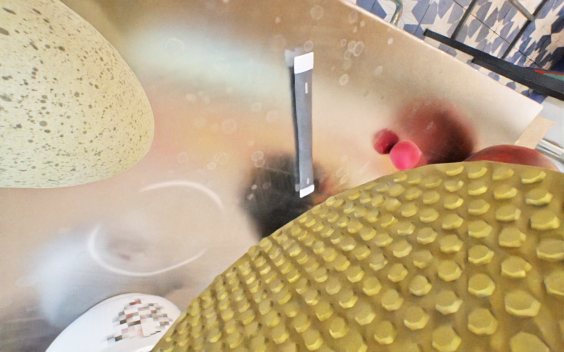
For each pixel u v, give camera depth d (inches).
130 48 5.19
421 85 9.76
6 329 7.37
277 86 7.10
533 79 43.53
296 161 8.91
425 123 11.17
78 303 7.90
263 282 2.67
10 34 3.00
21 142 3.18
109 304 7.66
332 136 9.06
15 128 3.09
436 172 2.41
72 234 6.67
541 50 81.81
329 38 7.05
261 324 2.22
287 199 9.74
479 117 13.00
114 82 3.78
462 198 2.00
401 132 10.74
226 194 8.29
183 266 9.12
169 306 8.36
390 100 9.43
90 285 7.75
